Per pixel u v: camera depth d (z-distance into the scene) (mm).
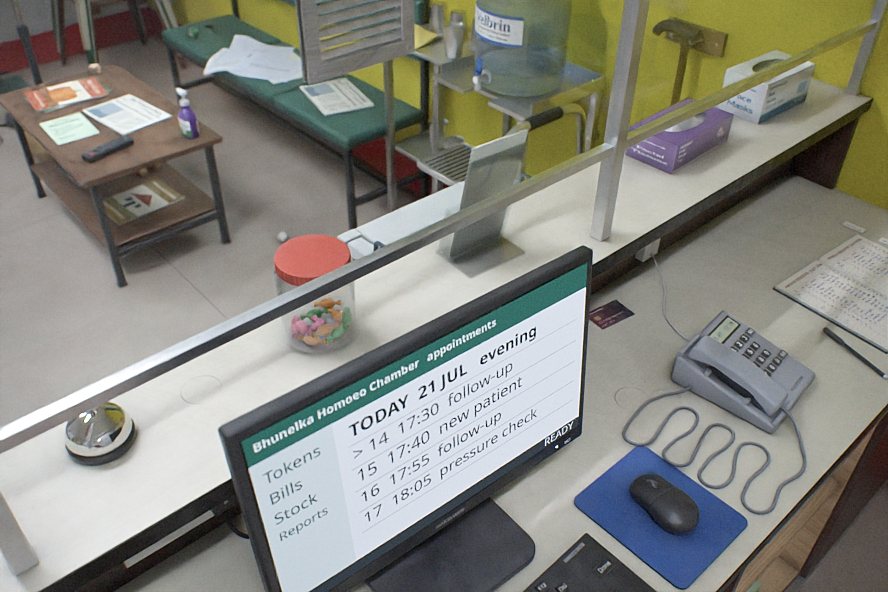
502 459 1029
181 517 852
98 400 749
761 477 1190
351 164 2842
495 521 1106
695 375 1306
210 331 818
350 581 931
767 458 1215
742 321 1486
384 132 2858
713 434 1259
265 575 834
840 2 1726
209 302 2722
